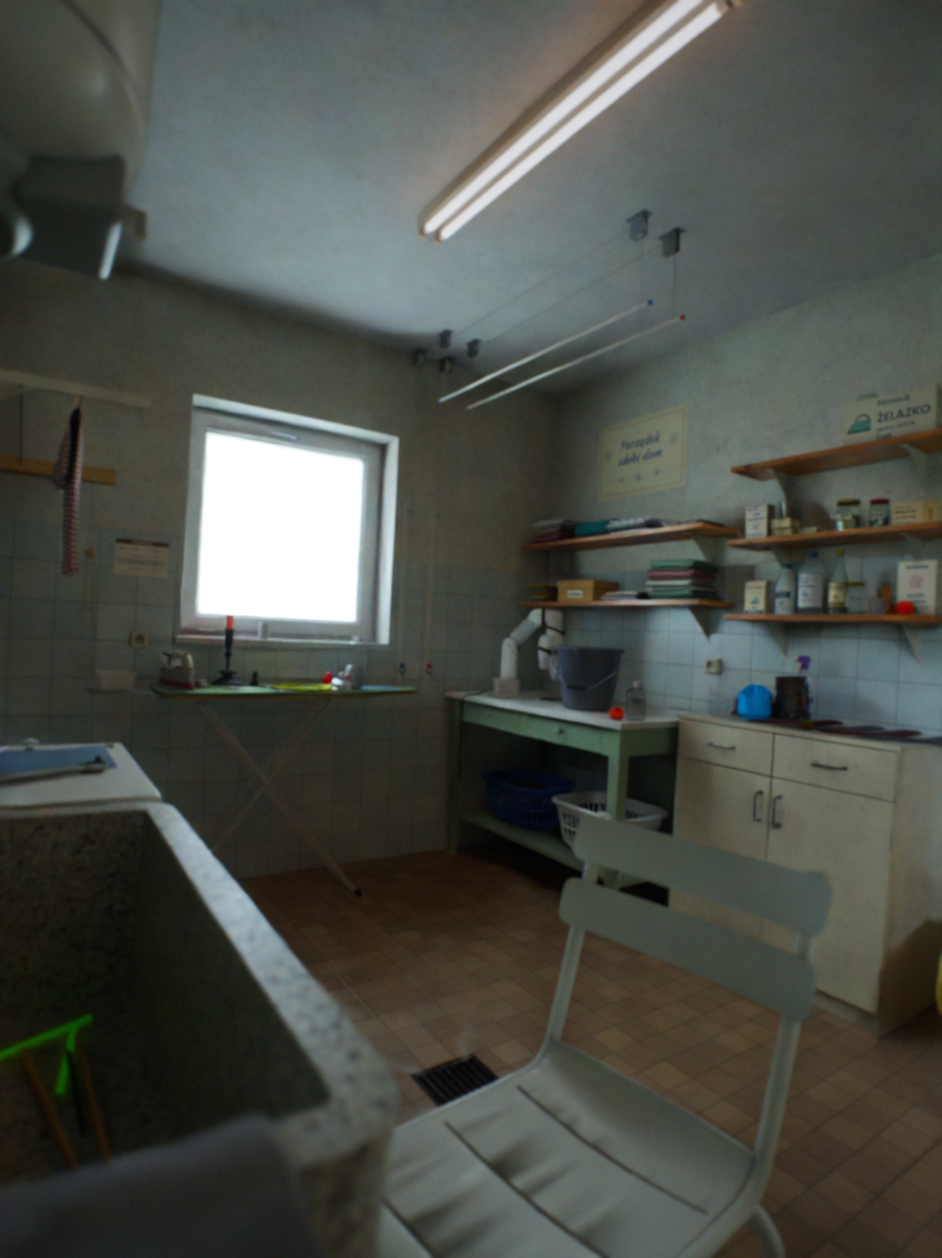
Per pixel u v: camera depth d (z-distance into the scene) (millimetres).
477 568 3806
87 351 2723
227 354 3032
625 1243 793
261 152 2027
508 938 2653
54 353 2658
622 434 3622
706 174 2033
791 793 2275
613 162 2008
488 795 3619
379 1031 1978
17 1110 799
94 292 2727
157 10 669
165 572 2919
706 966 1050
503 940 2633
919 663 2368
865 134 1806
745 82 1665
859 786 2087
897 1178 1446
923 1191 1406
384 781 3527
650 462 3454
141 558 2864
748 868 1049
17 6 495
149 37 648
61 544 2699
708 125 1827
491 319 3110
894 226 2210
